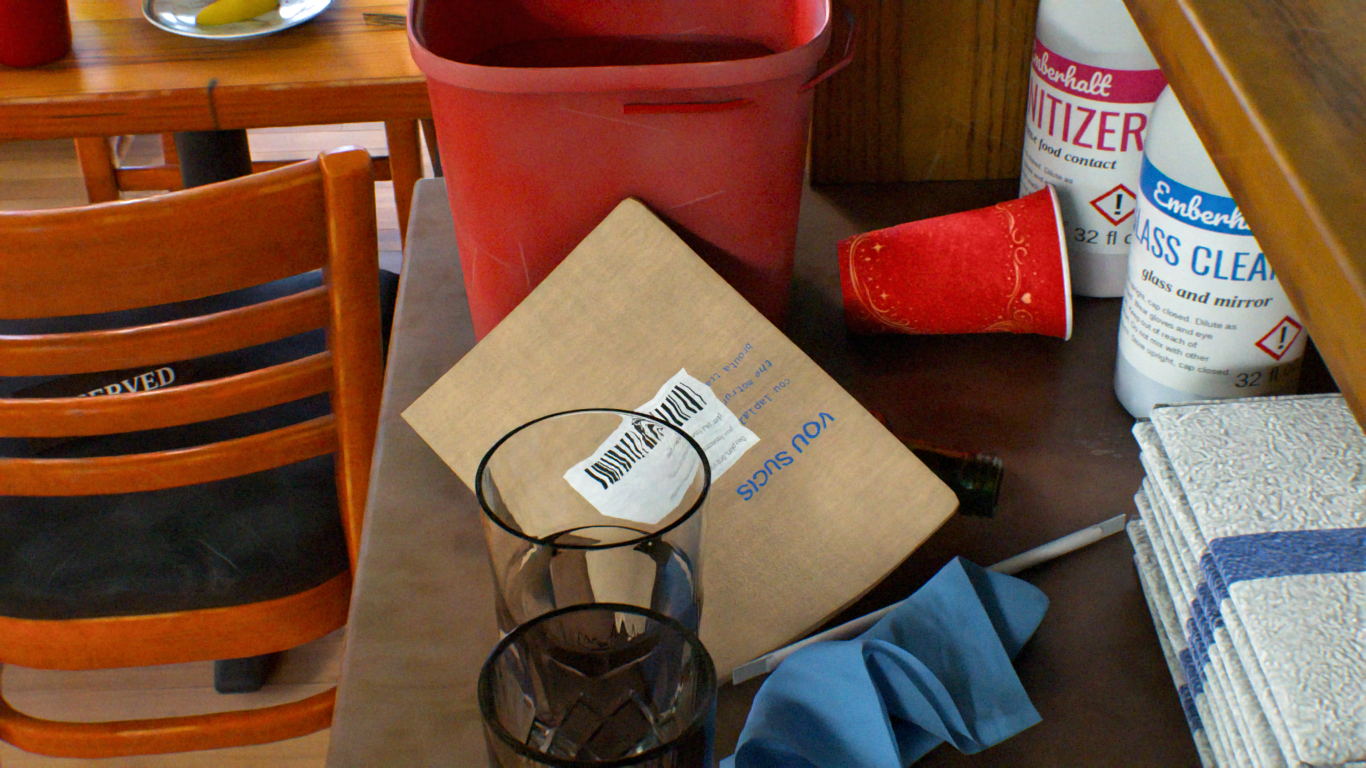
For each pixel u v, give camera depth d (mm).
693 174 890
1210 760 746
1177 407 802
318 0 1691
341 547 1575
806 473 850
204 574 1540
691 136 877
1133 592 837
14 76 1613
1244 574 713
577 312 896
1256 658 688
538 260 919
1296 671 670
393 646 817
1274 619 692
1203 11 375
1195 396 907
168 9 1684
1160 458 787
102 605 1540
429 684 798
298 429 1475
